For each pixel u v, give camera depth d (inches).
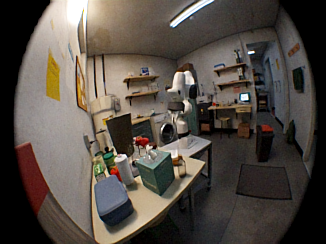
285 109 34.78
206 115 99.32
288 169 14.93
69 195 5.34
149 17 43.03
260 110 124.39
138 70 89.51
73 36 11.77
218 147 73.43
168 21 50.21
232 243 11.34
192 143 37.00
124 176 14.76
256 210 15.94
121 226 7.57
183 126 34.73
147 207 10.84
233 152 58.88
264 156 33.54
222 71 83.87
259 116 100.67
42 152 2.86
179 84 22.36
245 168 39.51
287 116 32.87
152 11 38.34
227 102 88.66
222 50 75.69
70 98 14.70
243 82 68.72
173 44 84.69
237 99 78.57
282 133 39.93
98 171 15.53
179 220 28.48
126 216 8.92
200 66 102.93
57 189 3.54
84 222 5.27
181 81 22.38
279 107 53.75
